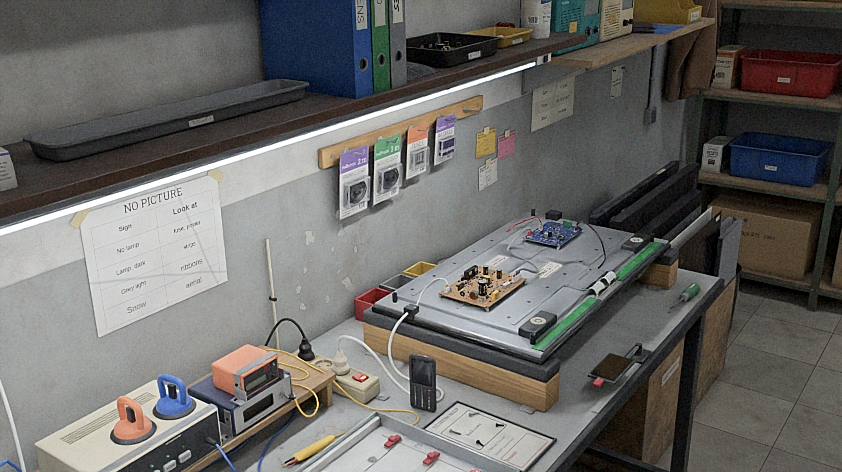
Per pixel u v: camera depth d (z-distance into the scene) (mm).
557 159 2862
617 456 2562
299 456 1522
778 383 3234
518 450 1545
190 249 1599
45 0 1271
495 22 2347
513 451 1542
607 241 2165
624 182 3430
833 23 3779
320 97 1549
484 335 1717
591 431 1607
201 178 1586
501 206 2599
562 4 2346
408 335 1818
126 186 1156
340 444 1540
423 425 1629
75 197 1096
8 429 1367
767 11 3923
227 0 1554
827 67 3514
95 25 1346
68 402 1449
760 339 3560
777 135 3984
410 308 1807
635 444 2628
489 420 1636
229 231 1676
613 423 2652
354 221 2004
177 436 1361
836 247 4050
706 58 3431
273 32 1601
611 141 3225
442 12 2127
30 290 1347
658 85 3523
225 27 1563
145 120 1340
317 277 1932
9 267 1310
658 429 2721
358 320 2048
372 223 2065
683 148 3976
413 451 1546
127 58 1406
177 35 1478
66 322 1413
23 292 1338
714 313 3024
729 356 3430
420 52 1824
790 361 3387
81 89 1348
